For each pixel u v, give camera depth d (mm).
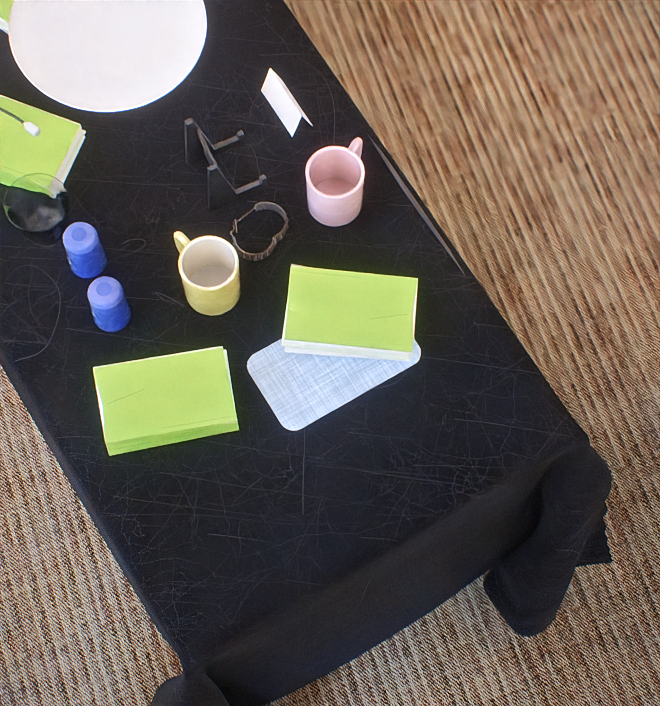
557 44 3314
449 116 3255
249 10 2475
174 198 2363
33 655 2867
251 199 2363
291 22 2470
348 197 2264
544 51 3309
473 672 2857
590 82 3283
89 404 2247
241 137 2377
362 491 2203
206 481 2209
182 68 2320
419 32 3325
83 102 2300
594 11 3342
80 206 2358
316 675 2755
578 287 3122
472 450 2222
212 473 2213
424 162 3218
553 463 2363
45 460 2996
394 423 2239
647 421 3024
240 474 2213
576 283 3125
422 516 2190
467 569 2677
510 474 2218
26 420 3023
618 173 3210
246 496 2201
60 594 2906
